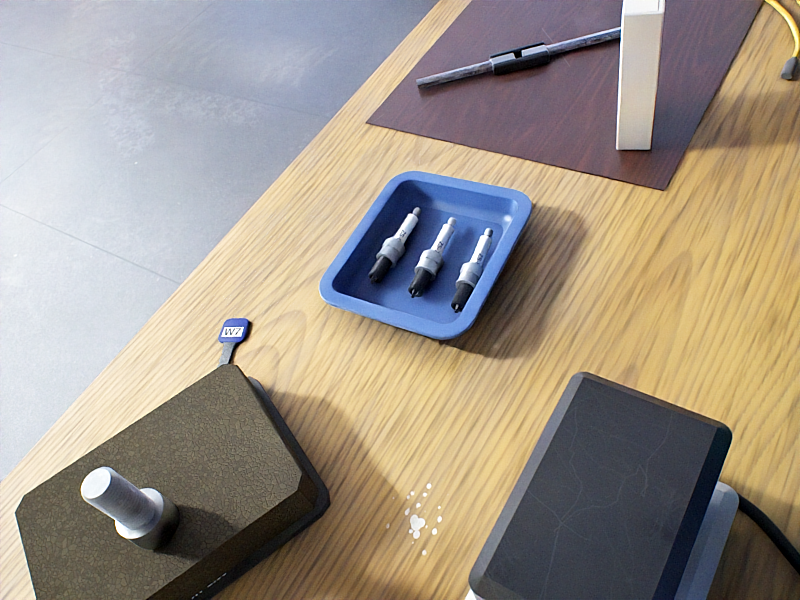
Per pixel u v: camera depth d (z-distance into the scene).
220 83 2.580
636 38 0.483
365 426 0.459
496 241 0.530
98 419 0.513
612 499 0.277
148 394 0.517
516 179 0.574
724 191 0.516
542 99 0.630
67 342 1.897
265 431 0.431
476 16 0.743
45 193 2.379
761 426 0.400
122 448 0.447
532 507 0.282
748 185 0.515
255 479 0.411
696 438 0.285
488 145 0.607
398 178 0.570
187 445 0.437
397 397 0.467
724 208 0.506
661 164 0.546
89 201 2.292
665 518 0.268
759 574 0.353
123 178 2.332
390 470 0.435
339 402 0.475
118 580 0.390
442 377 0.469
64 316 1.965
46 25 3.269
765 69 0.591
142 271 2.012
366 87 0.708
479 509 0.406
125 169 2.363
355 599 0.390
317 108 2.336
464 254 0.529
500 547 0.275
